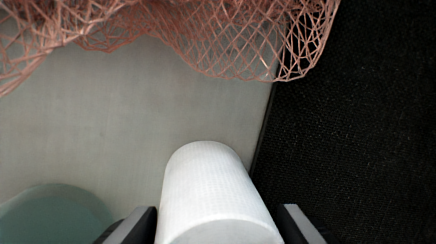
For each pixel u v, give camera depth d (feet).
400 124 0.542
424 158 0.574
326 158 0.536
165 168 0.496
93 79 0.437
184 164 0.399
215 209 0.270
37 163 0.458
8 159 0.449
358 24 0.477
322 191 0.555
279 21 0.460
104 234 0.297
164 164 0.494
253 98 0.488
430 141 0.565
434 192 0.603
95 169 0.476
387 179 0.573
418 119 0.546
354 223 0.590
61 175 0.470
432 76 0.526
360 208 0.582
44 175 0.465
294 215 0.312
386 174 0.570
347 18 0.470
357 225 0.595
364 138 0.538
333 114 0.514
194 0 0.382
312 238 0.255
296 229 0.275
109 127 0.461
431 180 0.594
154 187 0.503
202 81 0.466
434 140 0.568
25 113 0.435
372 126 0.536
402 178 0.579
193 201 0.293
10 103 0.427
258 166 0.517
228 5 0.440
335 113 0.515
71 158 0.465
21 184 0.463
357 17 0.472
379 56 0.498
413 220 0.617
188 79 0.461
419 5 0.485
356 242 0.605
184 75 0.458
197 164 0.380
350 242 0.603
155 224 0.353
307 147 0.524
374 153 0.551
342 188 0.563
